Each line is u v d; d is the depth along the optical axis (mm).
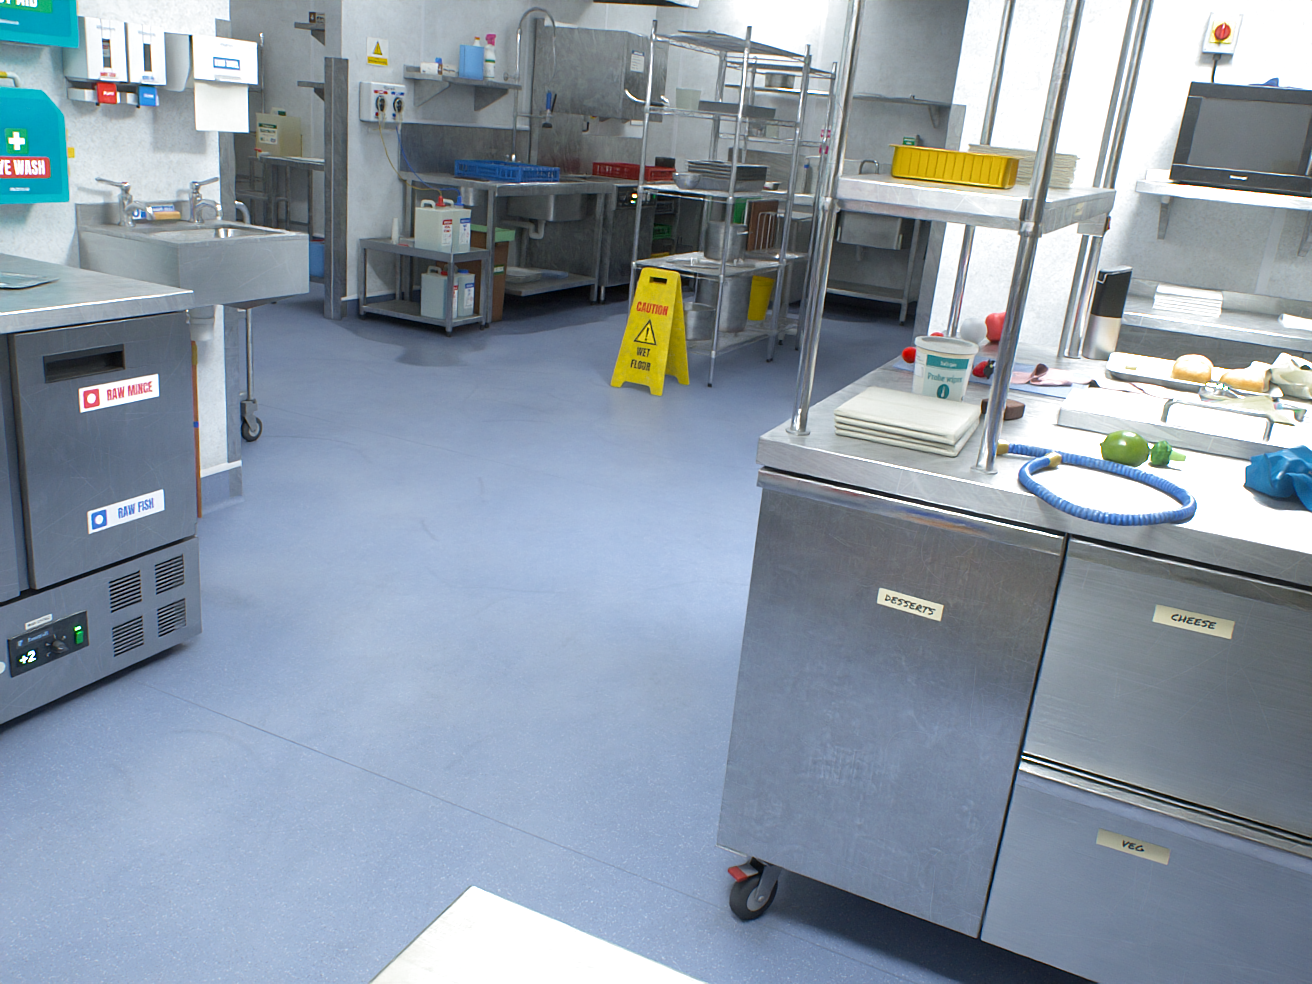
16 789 2193
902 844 1832
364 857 2097
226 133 3413
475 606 3182
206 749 2384
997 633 1676
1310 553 1443
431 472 4277
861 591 1753
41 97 2771
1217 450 1895
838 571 1762
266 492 3901
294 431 4614
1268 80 3458
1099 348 2681
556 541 3718
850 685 1802
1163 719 1603
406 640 2945
